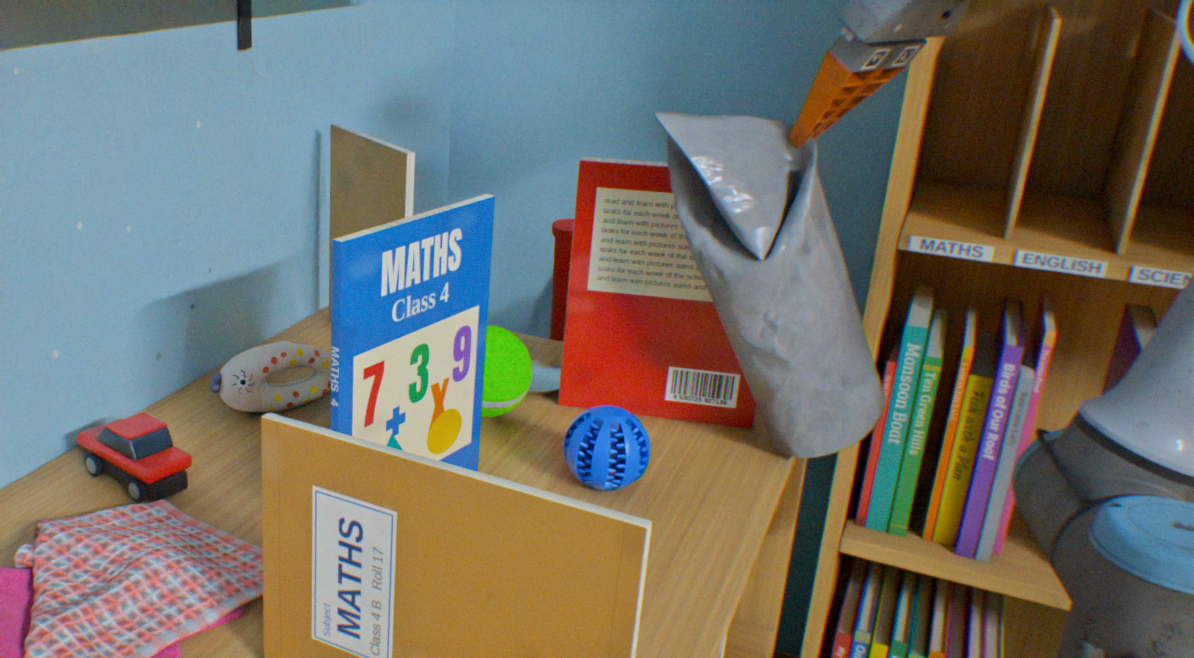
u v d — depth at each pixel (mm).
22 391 906
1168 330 744
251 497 894
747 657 1147
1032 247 1017
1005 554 1151
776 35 1321
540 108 1488
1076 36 1173
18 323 888
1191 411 733
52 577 743
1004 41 1205
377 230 758
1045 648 1372
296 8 1159
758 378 926
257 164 1148
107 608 713
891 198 1056
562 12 1436
